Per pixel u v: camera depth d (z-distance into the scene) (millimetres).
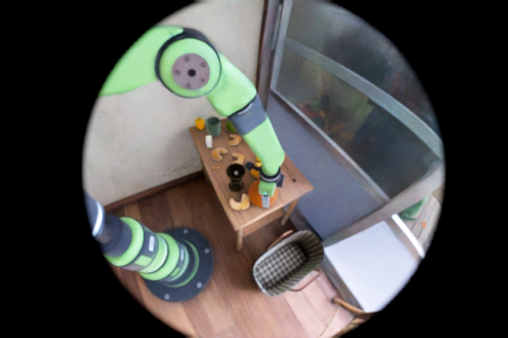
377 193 548
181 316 714
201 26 552
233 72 192
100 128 610
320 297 855
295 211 1152
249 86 218
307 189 679
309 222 1048
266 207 582
